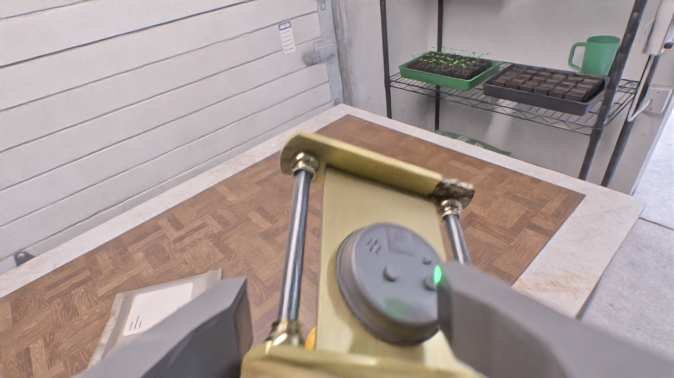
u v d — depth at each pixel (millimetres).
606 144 1479
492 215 672
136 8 949
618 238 593
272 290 602
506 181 745
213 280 613
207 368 103
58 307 638
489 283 111
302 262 137
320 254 146
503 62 1614
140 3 950
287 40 1275
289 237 144
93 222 1079
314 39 1352
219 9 1092
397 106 1922
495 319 98
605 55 1230
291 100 1385
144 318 556
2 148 877
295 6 1248
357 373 111
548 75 1302
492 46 1637
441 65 1534
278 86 1324
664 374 69
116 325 568
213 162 1266
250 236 719
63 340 580
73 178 1001
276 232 718
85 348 562
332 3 1353
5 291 694
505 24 1548
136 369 83
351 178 182
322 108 1504
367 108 1773
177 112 1119
